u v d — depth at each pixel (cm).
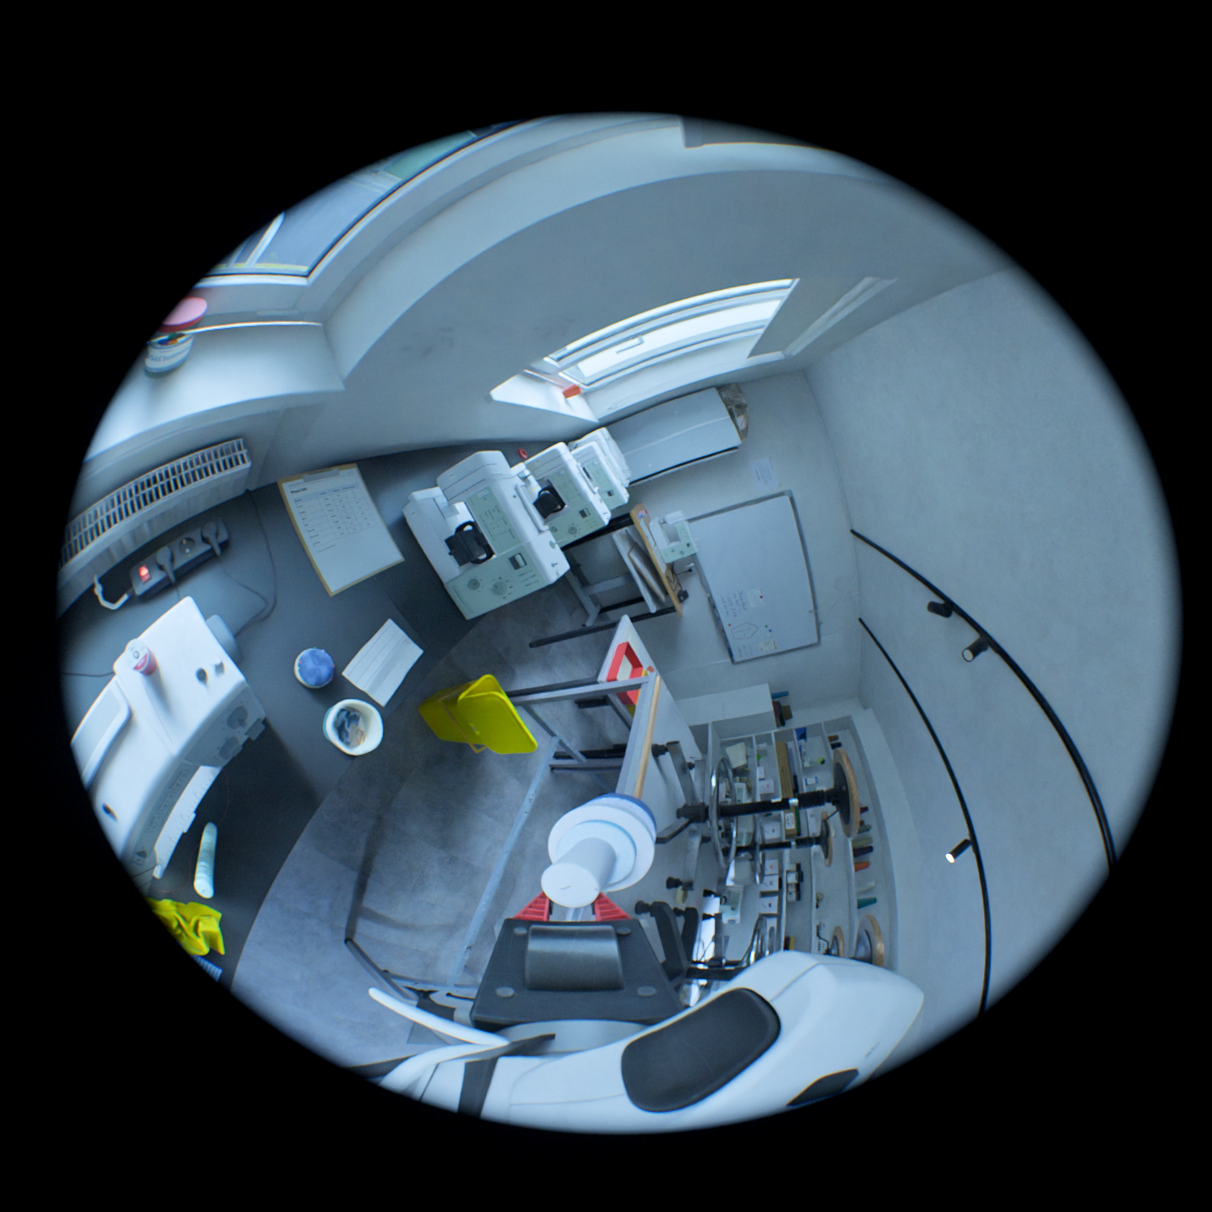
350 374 27.0
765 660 320.6
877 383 88.3
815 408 169.8
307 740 34.7
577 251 20.3
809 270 26.4
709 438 183.9
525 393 87.3
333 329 19.8
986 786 69.8
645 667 190.6
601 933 7.1
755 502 227.5
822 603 268.9
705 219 13.3
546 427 136.9
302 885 40.4
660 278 33.0
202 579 20.7
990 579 71.7
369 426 47.9
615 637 167.8
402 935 58.3
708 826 100.2
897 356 61.1
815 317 63.3
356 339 22.3
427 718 123.7
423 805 106.3
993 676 76.3
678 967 44.6
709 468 222.7
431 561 70.9
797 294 45.0
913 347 48.4
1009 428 30.7
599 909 13.3
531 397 90.8
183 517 17.4
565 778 200.5
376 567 57.2
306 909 34.4
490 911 101.8
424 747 119.8
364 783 87.2
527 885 130.9
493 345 43.4
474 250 14.2
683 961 45.9
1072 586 25.8
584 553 290.3
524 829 150.7
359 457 58.7
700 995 53.0
